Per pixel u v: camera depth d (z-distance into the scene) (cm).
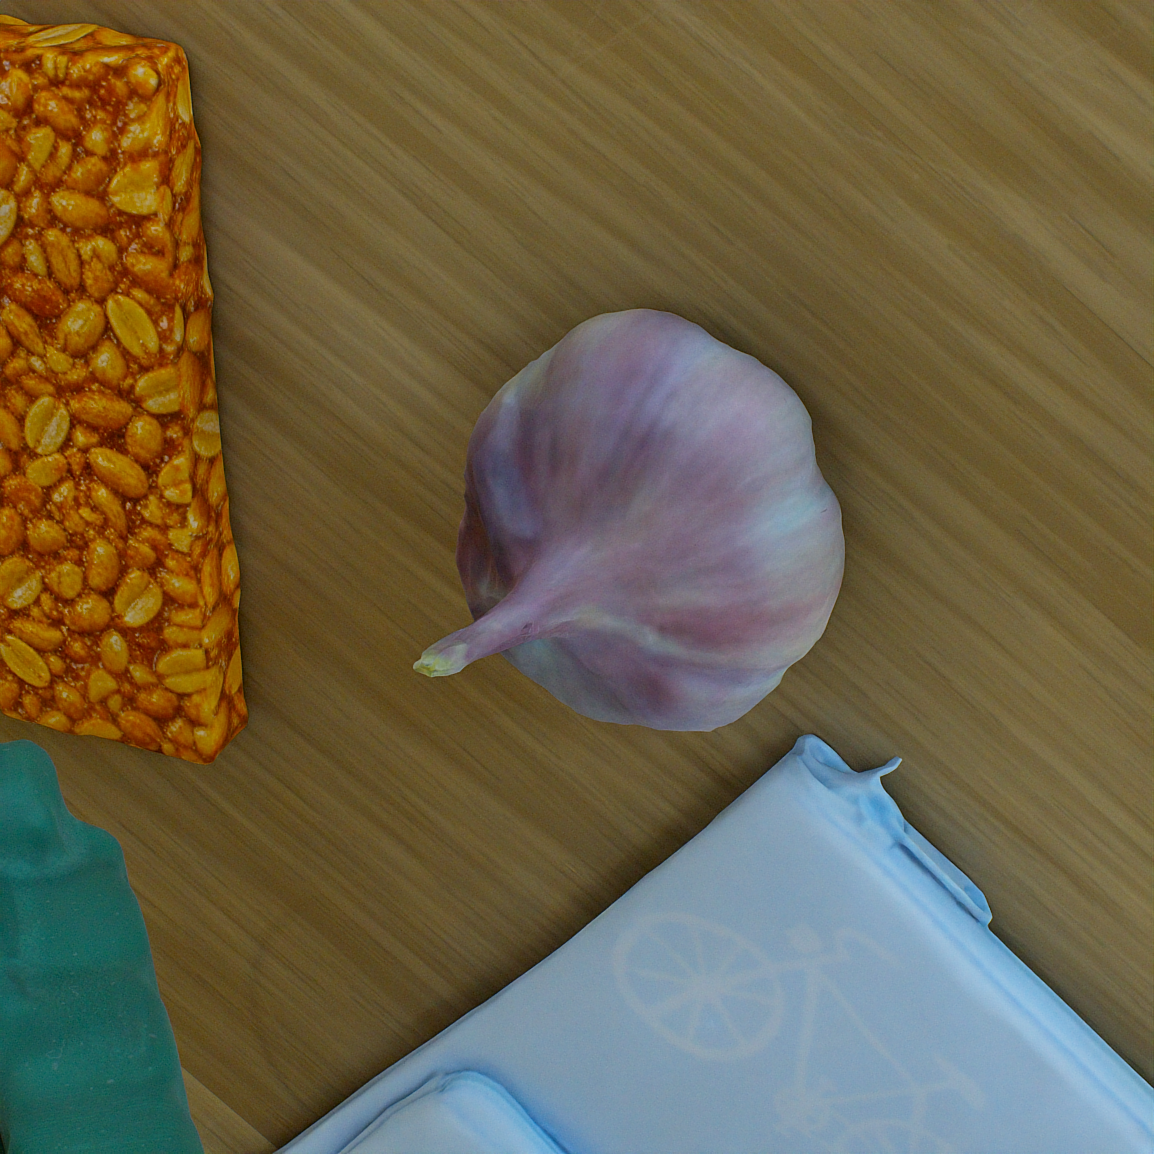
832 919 40.1
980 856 40.1
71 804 46.7
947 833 40.1
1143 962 39.9
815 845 39.4
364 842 44.5
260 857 45.6
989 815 39.7
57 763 46.4
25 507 41.9
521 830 43.2
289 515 41.9
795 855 39.7
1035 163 34.6
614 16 35.8
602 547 34.9
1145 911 39.5
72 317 39.8
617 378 35.2
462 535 37.2
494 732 42.4
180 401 39.9
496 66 36.8
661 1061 42.8
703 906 41.0
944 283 35.9
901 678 39.1
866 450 37.5
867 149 35.4
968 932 39.7
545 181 37.4
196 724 42.7
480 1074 44.6
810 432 35.8
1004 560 37.6
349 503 41.3
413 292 39.1
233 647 42.9
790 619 35.5
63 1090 23.4
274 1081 48.2
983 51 34.1
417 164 38.0
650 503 34.7
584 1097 43.9
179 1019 48.3
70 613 42.6
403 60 37.3
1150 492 36.2
